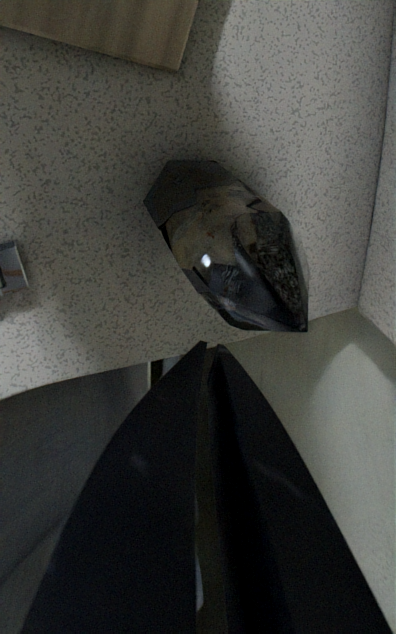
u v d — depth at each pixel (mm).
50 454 411
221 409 63
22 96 145
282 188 186
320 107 186
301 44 178
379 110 198
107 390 464
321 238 198
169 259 173
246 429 54
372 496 252
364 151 198
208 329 185
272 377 333
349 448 259
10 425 434
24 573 365
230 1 164
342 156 194
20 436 425
